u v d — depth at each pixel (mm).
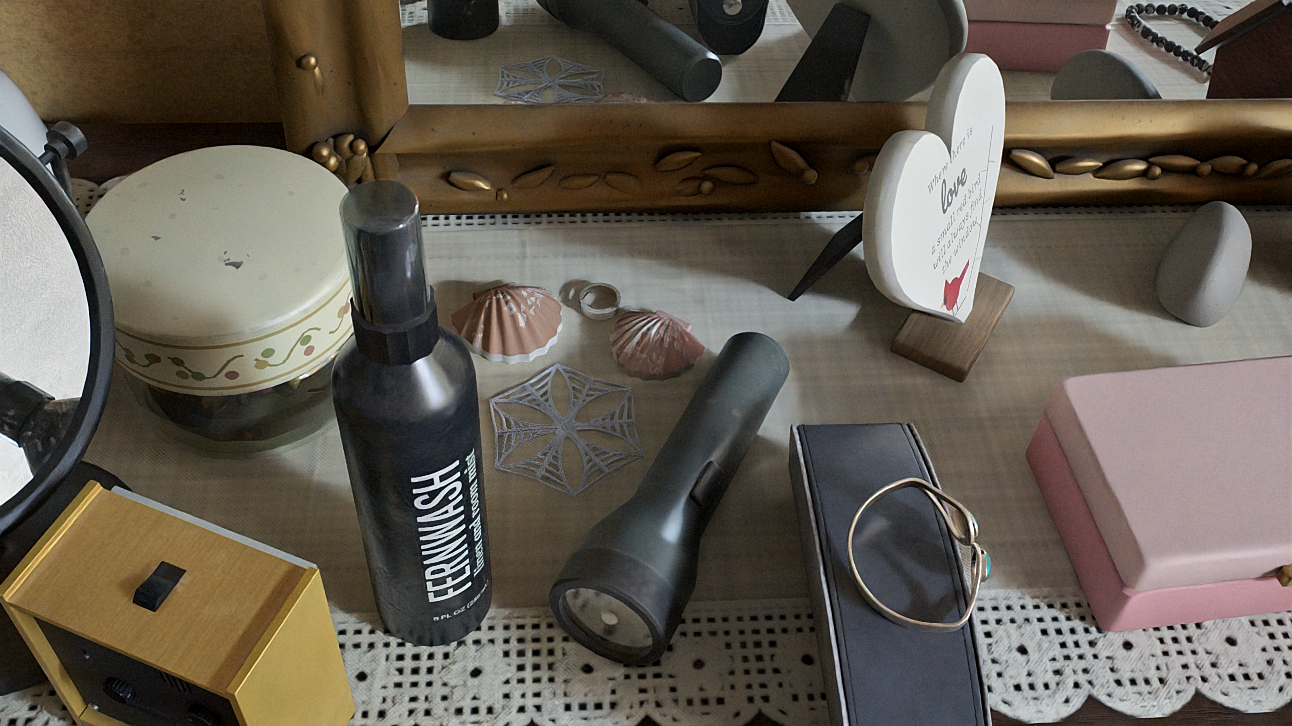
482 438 613
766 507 595
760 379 604
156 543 449
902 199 568
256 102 777
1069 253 715
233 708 421
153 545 449
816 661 545
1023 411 640
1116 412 568
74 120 777
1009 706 536
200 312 533
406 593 508
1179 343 675
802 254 705
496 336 642
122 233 560
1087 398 573
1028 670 548
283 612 431
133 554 446
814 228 719
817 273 665
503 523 583
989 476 613
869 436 553
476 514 491
